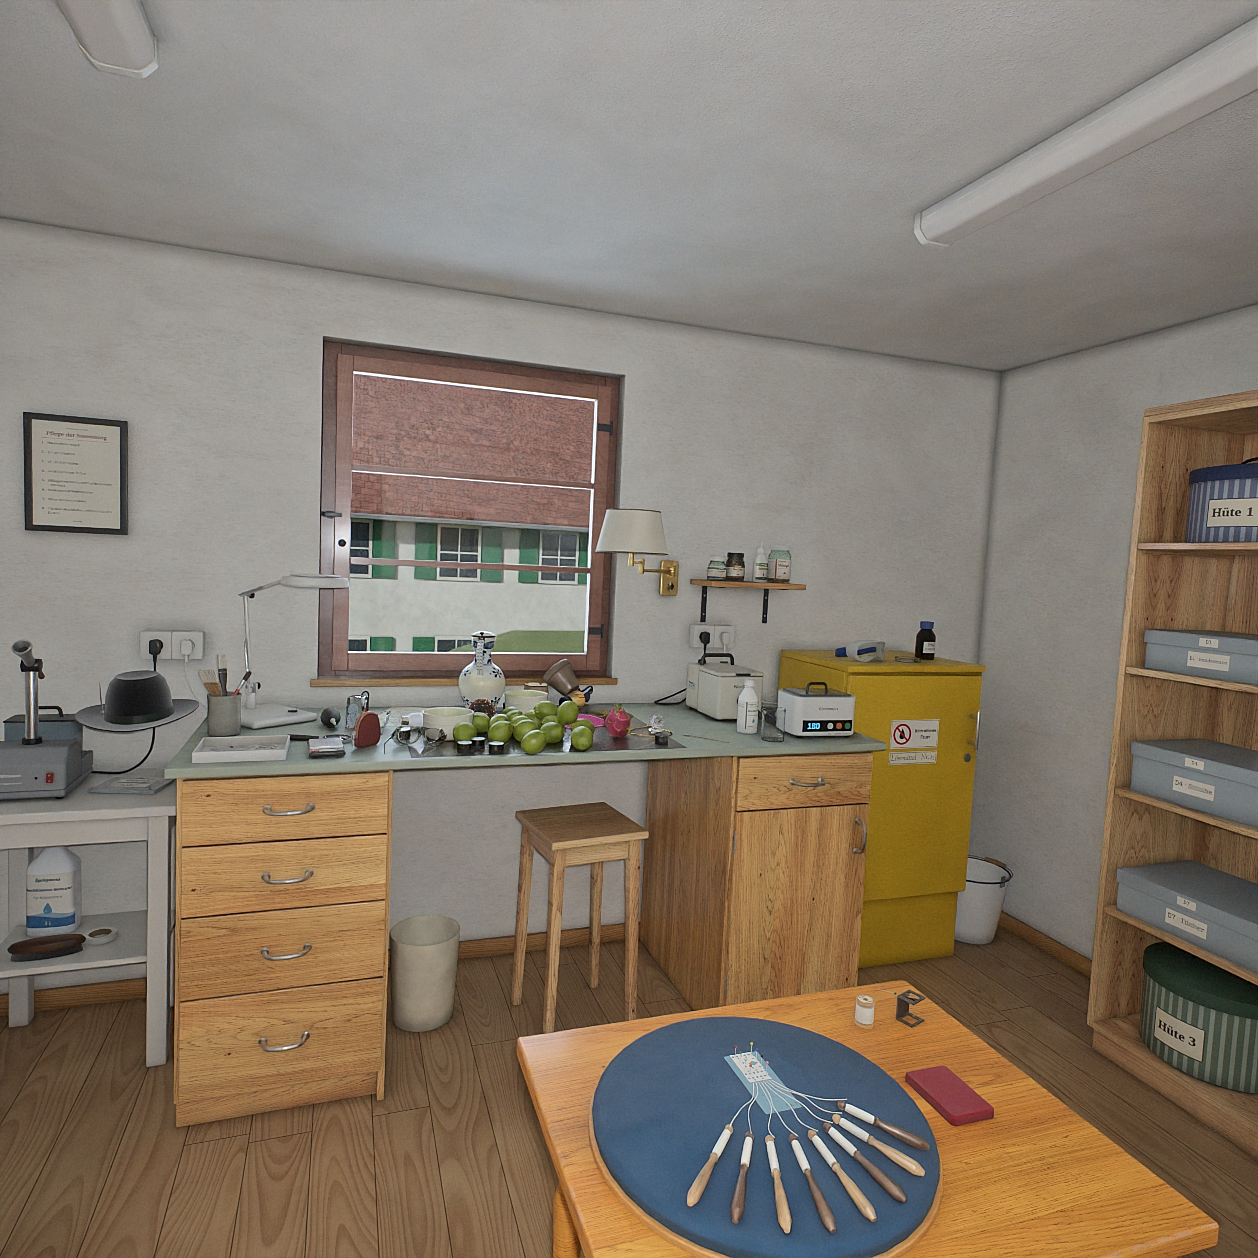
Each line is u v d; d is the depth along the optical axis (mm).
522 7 1279
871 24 1281
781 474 3108
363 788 2006
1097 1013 2472
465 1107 2095
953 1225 911
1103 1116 2187
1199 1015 2203
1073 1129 1080
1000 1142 1047
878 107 1506
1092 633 2967
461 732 2169
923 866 2911
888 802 2837
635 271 2410
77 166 1912
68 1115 2010
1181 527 2409
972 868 3357
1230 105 1458
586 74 1445
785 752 2369
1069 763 3050
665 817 2839
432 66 1444
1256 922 2073
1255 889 2300
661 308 2749
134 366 2384
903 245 2130
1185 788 2244
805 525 3162
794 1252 836
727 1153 937
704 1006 2513
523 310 2735
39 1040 2299
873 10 1249
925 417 3299
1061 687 3089
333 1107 2075
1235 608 2477
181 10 1331
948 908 3029
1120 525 2870
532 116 1590
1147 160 1655
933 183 1787
